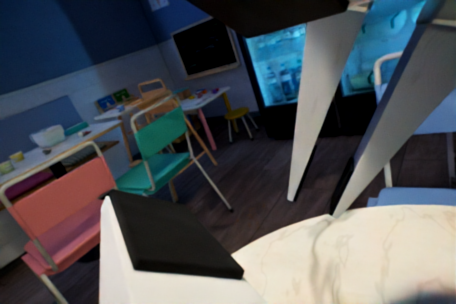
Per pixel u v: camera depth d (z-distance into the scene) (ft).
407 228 1.221
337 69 0.457
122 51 11.121
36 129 8.637
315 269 1.187
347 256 1.193
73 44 9.732
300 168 0.544
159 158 6.005
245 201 6.302
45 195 3.359
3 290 6.418
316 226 1.404
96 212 4.637
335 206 0.549
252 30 0.231
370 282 1.060
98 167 3.794
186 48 11.504
